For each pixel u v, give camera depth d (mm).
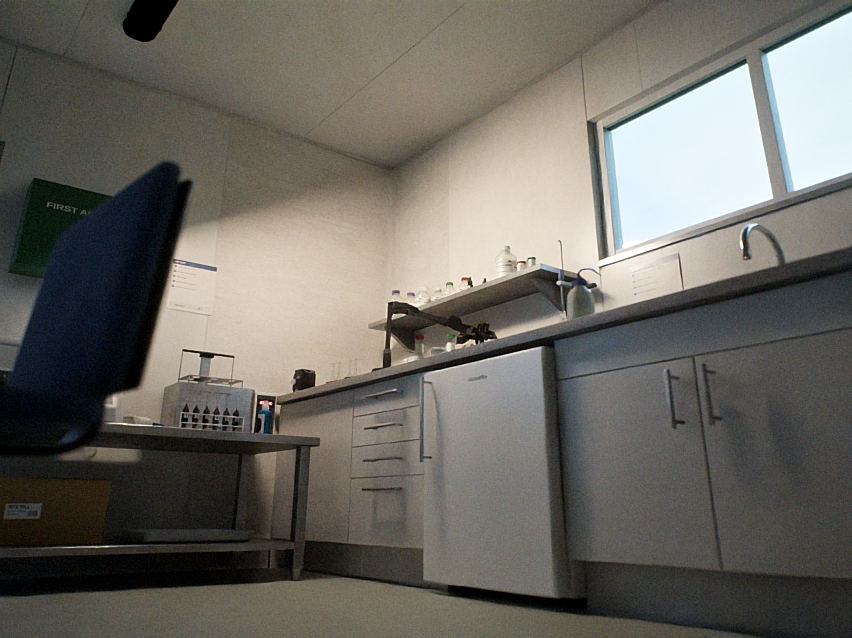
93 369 922
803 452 1425
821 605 1397
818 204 2161
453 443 2225
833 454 1380
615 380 1833
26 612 1726
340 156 4054
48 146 3094
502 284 2940
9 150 2993
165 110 3479
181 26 3033
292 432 3184
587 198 2937
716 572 1578
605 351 1880
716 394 1602
